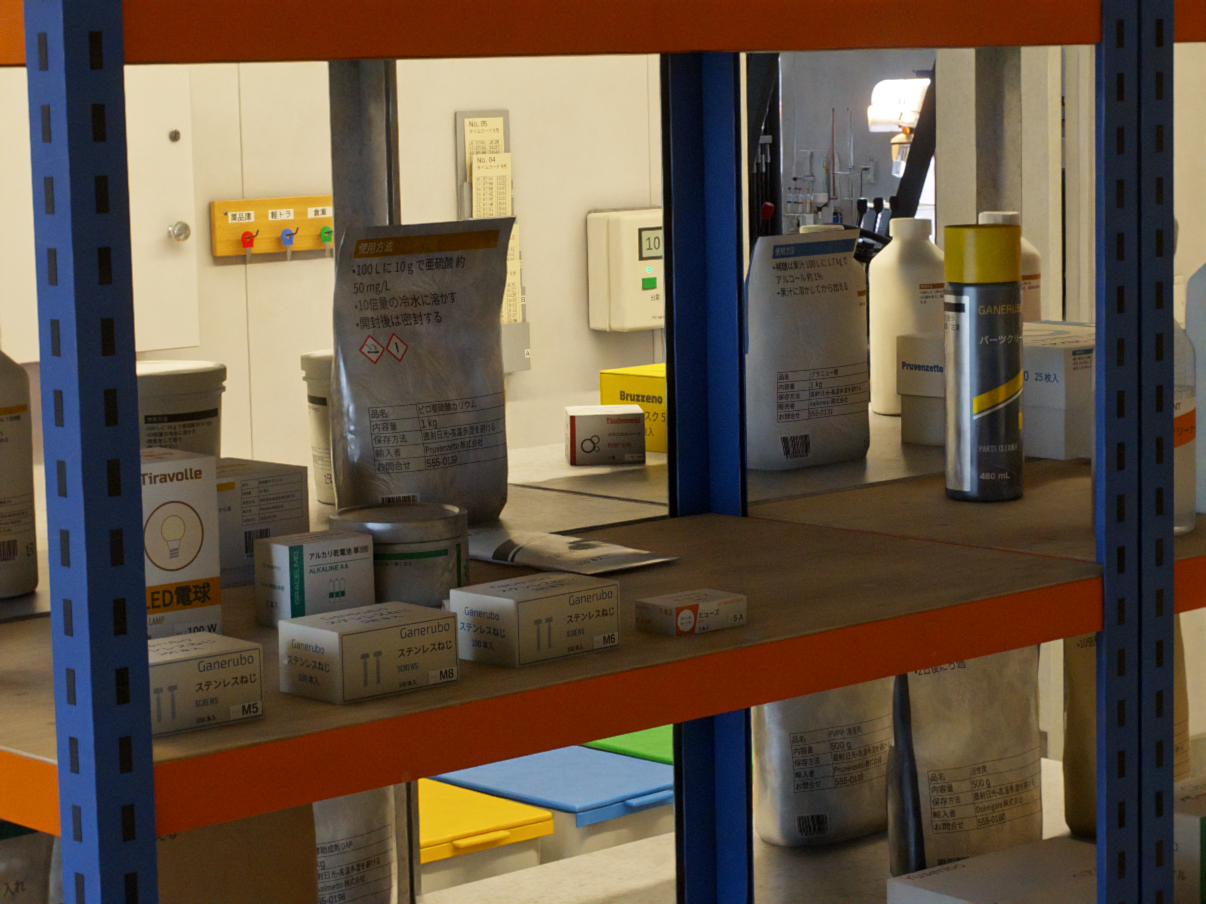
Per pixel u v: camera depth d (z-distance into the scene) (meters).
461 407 2.611
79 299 1.691
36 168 1.704
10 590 2.308
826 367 2.953
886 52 19.181
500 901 3.073
